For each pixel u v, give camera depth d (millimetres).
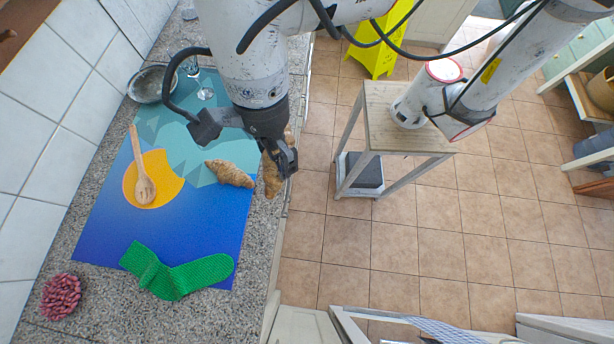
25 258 460
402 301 1258
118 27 613
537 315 1148
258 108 239
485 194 1492
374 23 299
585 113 1442
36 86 443
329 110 1741
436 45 1968
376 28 304
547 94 1820
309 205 1465
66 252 505
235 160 589
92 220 529
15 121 415
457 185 1516
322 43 2016
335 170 1556
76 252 501
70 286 466
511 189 1505
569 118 1730
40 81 449
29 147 446
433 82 582
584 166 1436
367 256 1349
